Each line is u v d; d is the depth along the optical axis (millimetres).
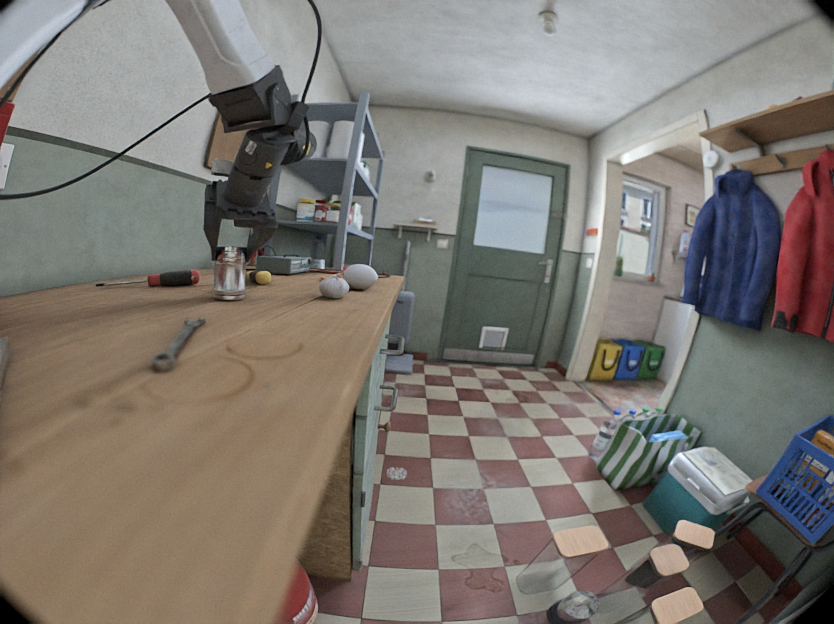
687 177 2084
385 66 1449
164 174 555
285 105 268
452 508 877
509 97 1688
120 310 265
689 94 881
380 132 2102
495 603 450
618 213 1916
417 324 2415
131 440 86
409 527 772
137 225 515
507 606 434
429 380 2070
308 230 1669
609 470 983
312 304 434
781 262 535
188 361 178
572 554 420
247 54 191
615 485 906
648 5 459
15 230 206
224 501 73
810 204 381
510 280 2359
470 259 2317
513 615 397
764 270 622
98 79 241
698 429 893
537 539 701
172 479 75
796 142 384
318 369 204
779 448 446
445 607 445
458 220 2241
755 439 574
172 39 346
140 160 461
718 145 756
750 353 721
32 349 118
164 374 152
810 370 419
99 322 212
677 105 1004
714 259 896
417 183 2189
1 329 120
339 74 1517
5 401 59
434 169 2164
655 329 2409
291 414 140
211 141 679
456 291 2370
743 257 751
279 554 60
